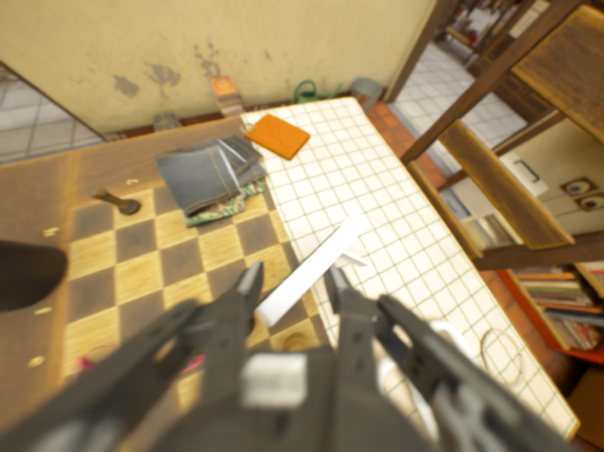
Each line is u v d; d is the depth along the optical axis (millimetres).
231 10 726
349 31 984
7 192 187
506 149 722
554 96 209
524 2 1585
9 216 177
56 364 137
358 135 295
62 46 619
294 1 778
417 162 1343
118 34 654
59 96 733
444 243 232
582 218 764
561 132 737
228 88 894
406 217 240
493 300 208
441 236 236
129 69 758
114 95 815
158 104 933
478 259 350
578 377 857
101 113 855
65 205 190
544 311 882
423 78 1933
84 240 178
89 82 737
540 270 838
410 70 1348
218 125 266
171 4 643
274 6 768
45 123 1070
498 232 938
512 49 223
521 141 670
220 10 712
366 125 308
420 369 54
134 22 645
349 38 1019
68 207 190
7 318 144
